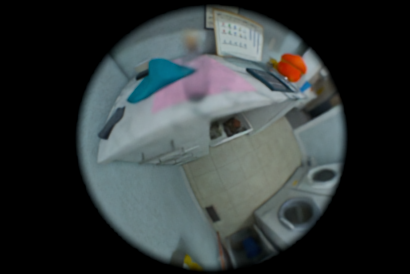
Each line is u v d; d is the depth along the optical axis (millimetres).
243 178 865
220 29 145
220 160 949
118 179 120
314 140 682
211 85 137
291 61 165
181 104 118
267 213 488
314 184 305
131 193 144
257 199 739
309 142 803
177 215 306
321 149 538
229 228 567
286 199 492
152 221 142
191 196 685
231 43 222
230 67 209
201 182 837
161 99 122
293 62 160
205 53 315
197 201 736
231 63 239
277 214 389
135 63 175
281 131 1172
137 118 107
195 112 112
